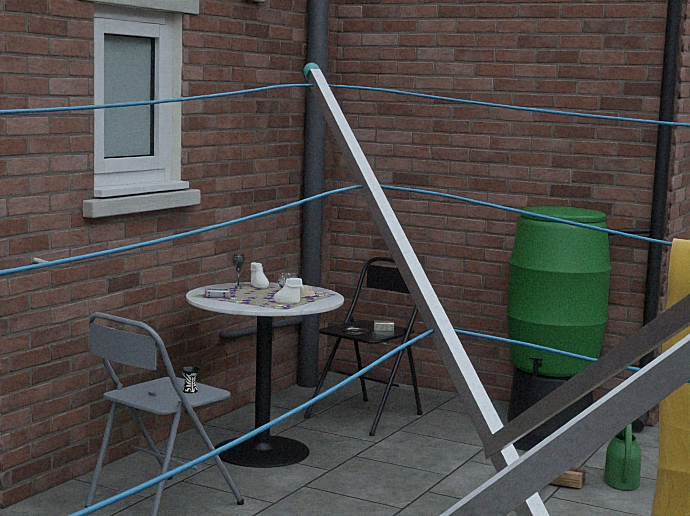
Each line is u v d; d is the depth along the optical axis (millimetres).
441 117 5933
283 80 5714
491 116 5799
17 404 4251
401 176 6086
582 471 4695
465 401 1045
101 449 4268
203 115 5131
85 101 4411
